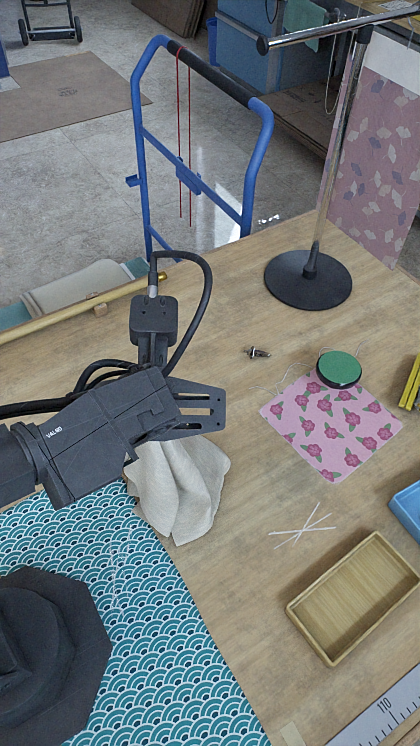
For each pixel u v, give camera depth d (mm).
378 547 707
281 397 863
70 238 2368
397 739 577
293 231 1145
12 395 850
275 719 585
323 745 571
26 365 890
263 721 583
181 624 643
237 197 2609
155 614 649
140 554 695
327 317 983
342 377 833
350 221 1012
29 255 2286
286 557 699
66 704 579
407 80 780
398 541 717
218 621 647
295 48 2950
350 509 744
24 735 561
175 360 449
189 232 2421
